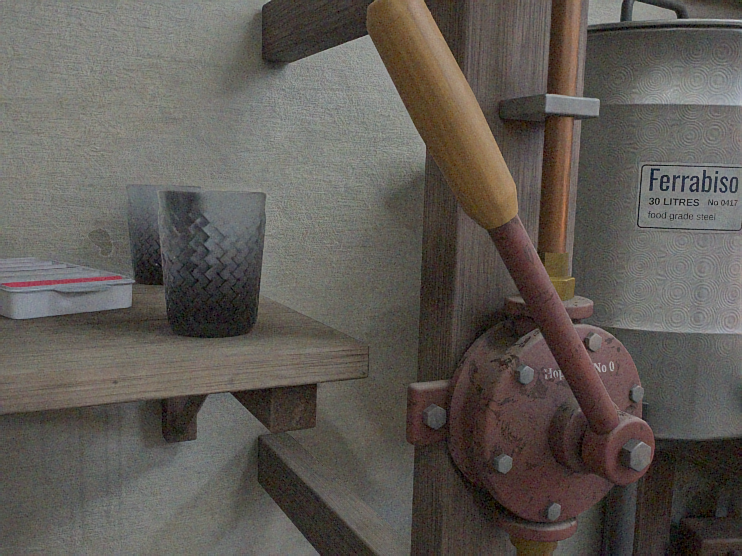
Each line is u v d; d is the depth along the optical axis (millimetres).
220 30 887
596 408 406
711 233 671
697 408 693
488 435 436
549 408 443
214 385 490
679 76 656
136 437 904
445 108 331
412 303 1057
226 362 492
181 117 880
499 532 529
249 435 971
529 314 456
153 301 694
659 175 669
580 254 708
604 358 464
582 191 702
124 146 855
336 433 1029
